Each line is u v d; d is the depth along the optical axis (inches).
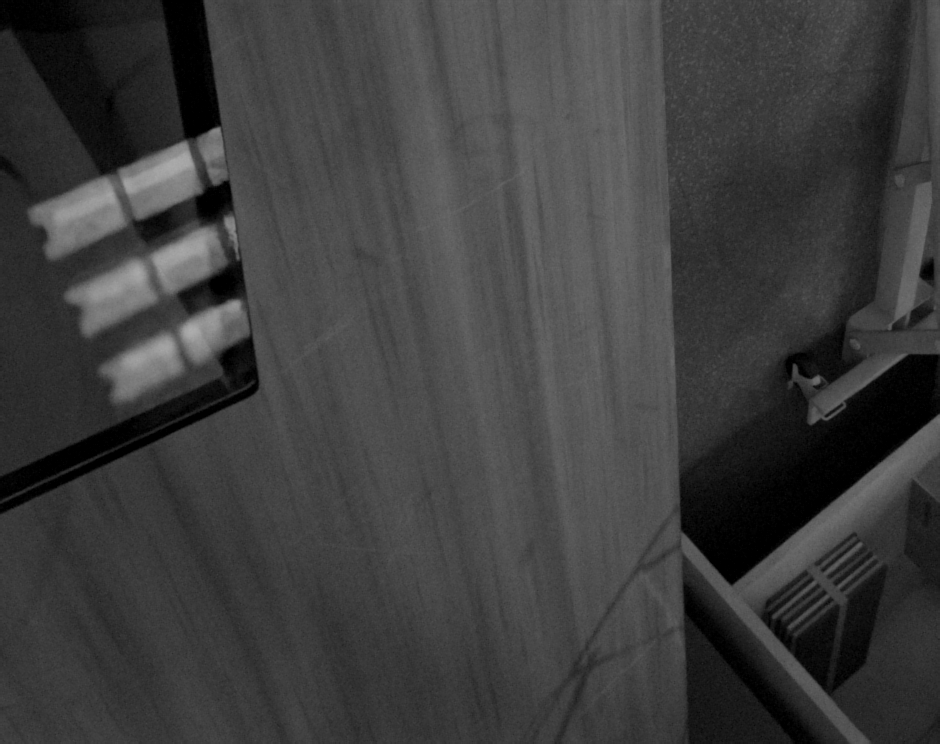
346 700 10.66
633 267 10.63
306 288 8.24
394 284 8.78
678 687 15.22
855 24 73.34
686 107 66.04
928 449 85.05
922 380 104.60
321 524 9.41
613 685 13.99
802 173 76.87
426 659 11.21
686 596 78.62
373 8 7.59
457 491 10.38
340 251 8.30
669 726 15.58
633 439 11.89
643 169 10.11
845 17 72.30
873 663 93.19
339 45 7.54
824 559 80.72
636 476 12.25
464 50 8.23
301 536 9.32
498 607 11.63
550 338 10.29
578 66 9.04
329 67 7.56
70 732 8.63
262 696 9.87
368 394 9.11
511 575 11.53
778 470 93.69
